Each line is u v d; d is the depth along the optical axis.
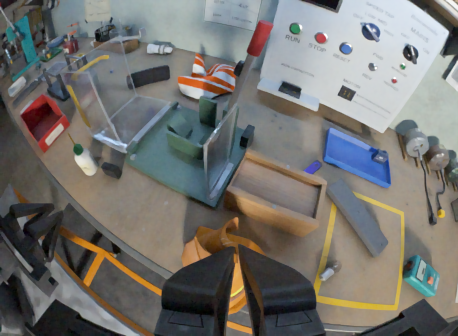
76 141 0.347
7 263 0.053
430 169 0.531
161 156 0.365
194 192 0.335
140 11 0.581
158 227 0.292
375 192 0.421
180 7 0.545
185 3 0.530
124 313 0.664
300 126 0.507
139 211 0.300
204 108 0.403
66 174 0.294
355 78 0.415
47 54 0.540
